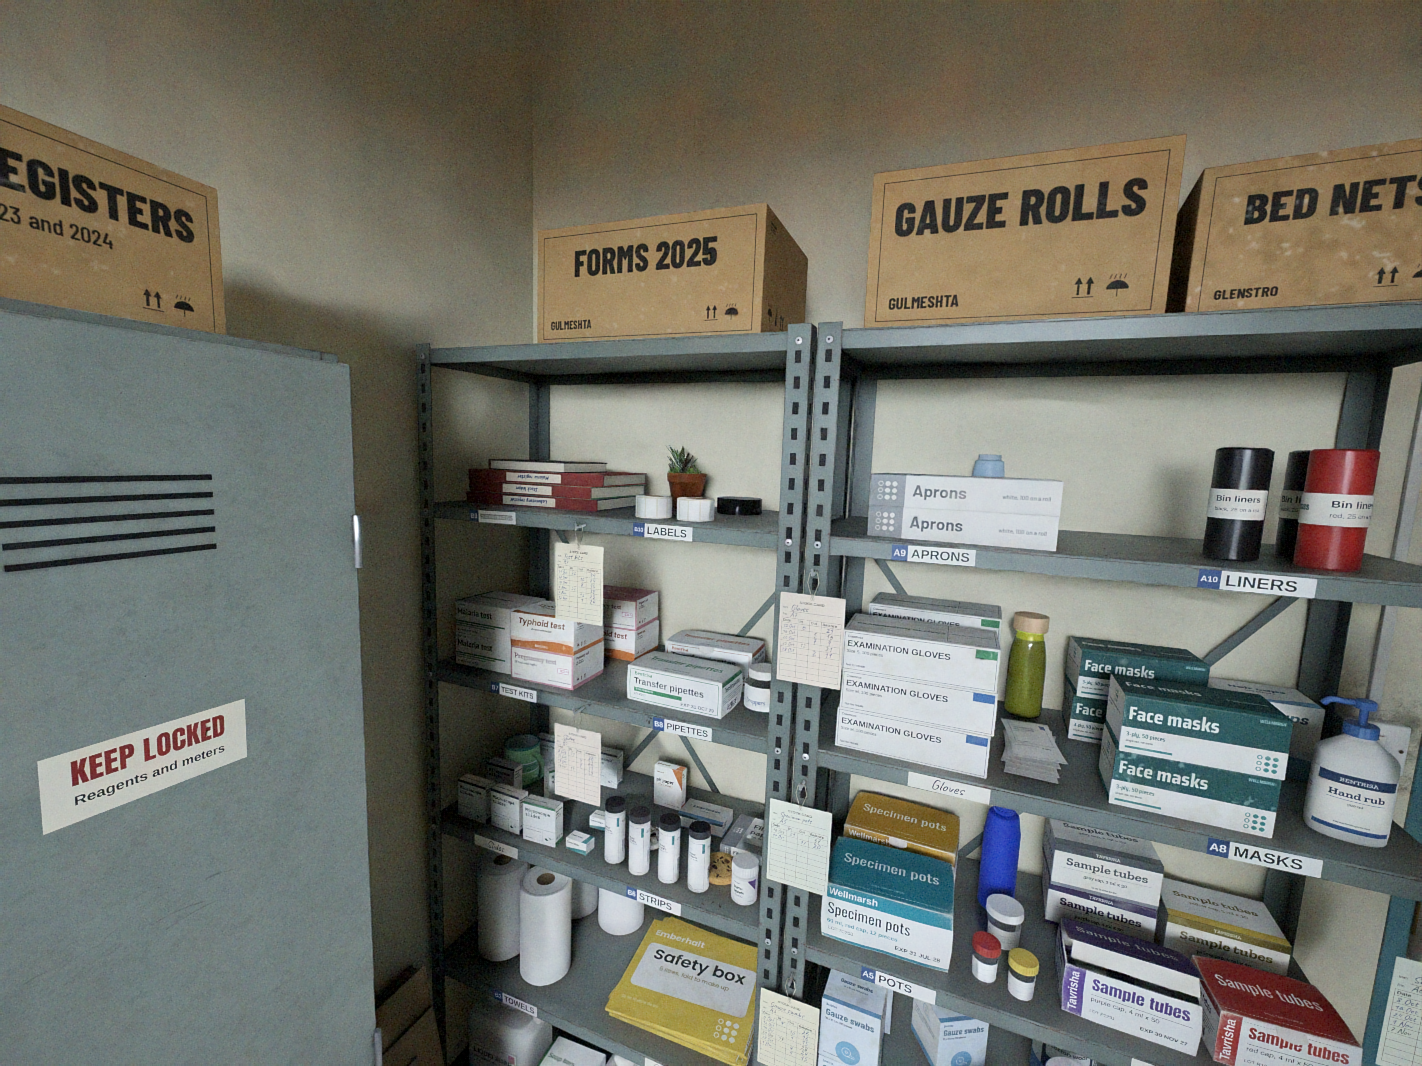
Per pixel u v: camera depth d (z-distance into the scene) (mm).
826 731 1117
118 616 522
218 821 607
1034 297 905
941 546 937
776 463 1443
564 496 1279
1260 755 831
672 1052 1270
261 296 1037
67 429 483
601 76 1512
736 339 1028
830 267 1350
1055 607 1249
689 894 1210
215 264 683
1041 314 904
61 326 475
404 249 1282
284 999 684
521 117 1563
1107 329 827
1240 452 848
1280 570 794
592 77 1522
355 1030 773
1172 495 1153
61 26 793
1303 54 1021
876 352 1140
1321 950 1138
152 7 875
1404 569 837
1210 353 1044
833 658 1000
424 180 1313
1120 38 1112
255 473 612
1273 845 819
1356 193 769
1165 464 1152
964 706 973
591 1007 1367
